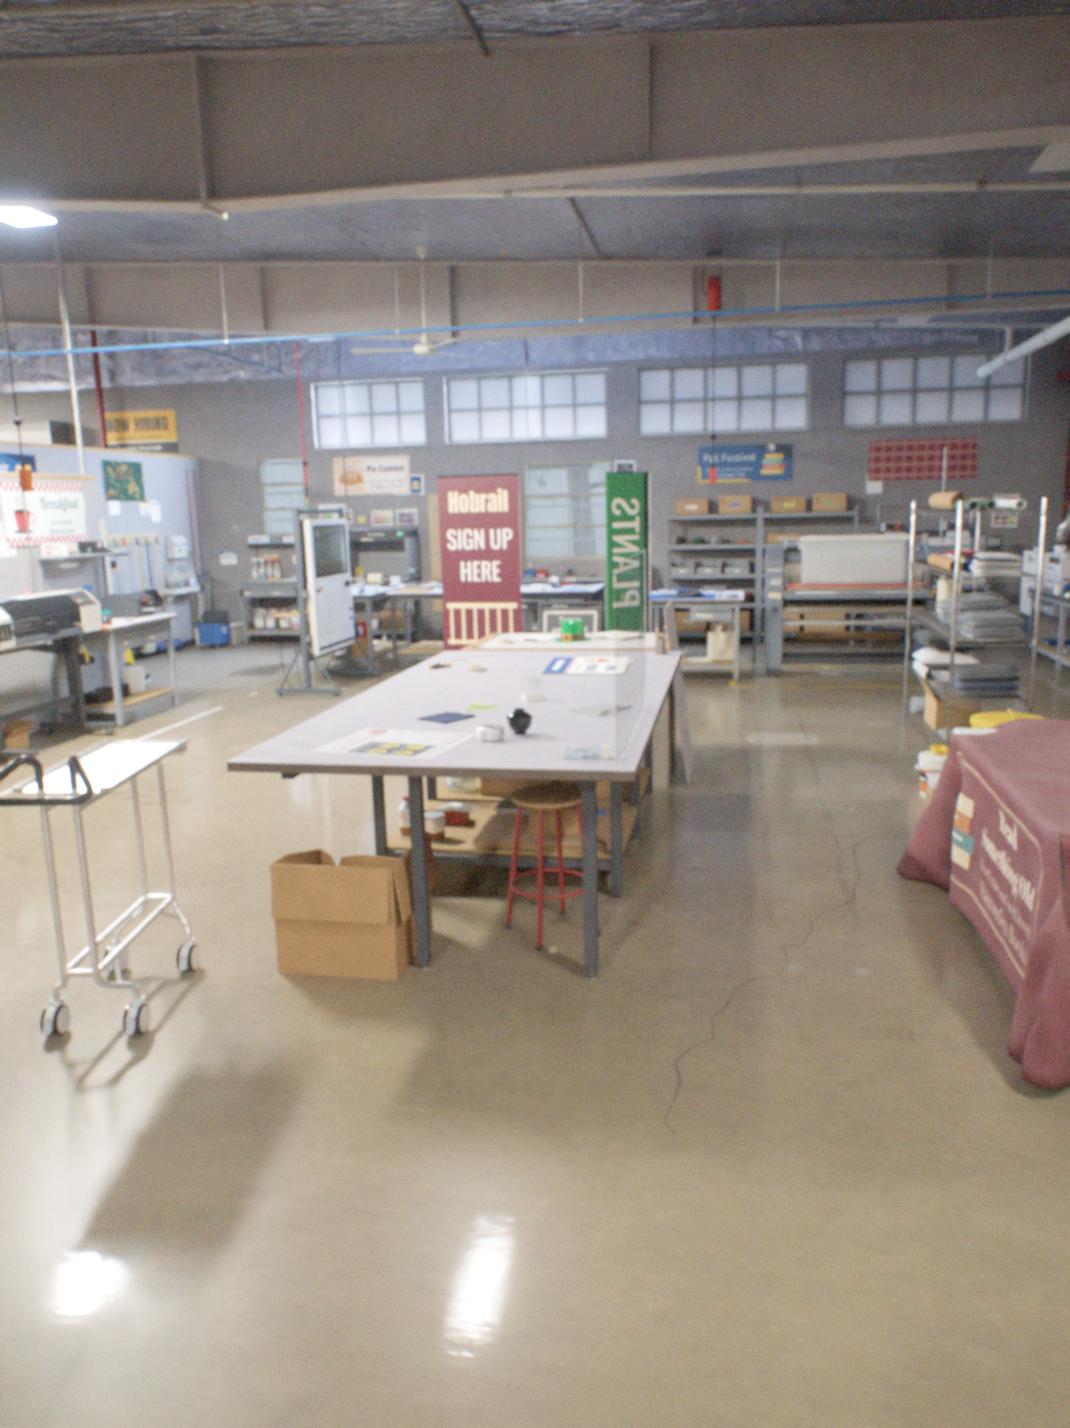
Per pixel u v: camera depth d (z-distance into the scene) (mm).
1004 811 3900
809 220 8089
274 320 10468
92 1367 2289
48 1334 2385
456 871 5367
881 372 13301
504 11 4770
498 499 10228
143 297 10673
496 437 14376
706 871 5273
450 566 10490
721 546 13555
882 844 5616
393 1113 3225
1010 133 4733
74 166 5665
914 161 6625
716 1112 3187
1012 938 3818
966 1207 2732
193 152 5531
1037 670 11046
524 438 14280
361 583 11820
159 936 4632
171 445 15141
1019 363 12986
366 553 14887
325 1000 3984
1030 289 9161
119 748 4194
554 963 4256
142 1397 2208
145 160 5587
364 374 14421
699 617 10713
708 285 9212
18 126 5679
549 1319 2391
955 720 7514
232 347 14713
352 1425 2127
